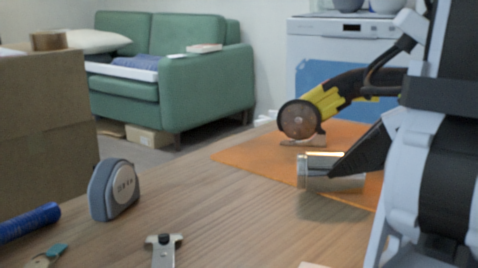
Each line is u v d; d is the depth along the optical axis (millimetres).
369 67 469
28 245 540
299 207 604
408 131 255
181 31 3442
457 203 240
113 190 575
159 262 486
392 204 266
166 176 713
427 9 386
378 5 1873
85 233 559
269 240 530
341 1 2023
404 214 259
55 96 1416
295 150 793
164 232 554
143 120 3108
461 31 265
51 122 1422
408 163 255
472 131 244
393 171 261
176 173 723
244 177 700
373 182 662
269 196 636
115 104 3261
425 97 260
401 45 398
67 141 1479
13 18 3813
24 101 1352
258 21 3346
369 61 1882
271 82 3410
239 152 792
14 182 1371
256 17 3348
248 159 760
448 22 269
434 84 256
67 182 1506
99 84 3267
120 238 545
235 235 543
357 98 778
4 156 1335
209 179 697
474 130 244
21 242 546
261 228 556
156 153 3039
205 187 671
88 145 1542
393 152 262
